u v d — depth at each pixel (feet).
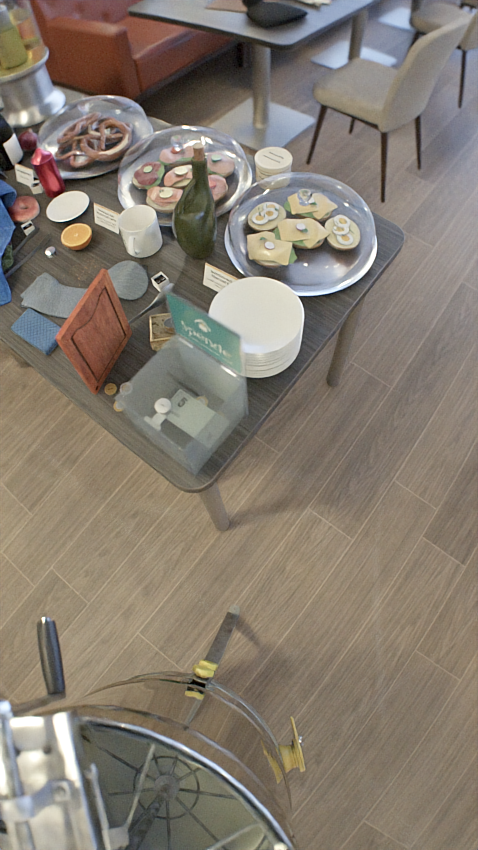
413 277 6.312
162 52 6.986
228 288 2.855
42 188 3.853
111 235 3.558
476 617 4.488
